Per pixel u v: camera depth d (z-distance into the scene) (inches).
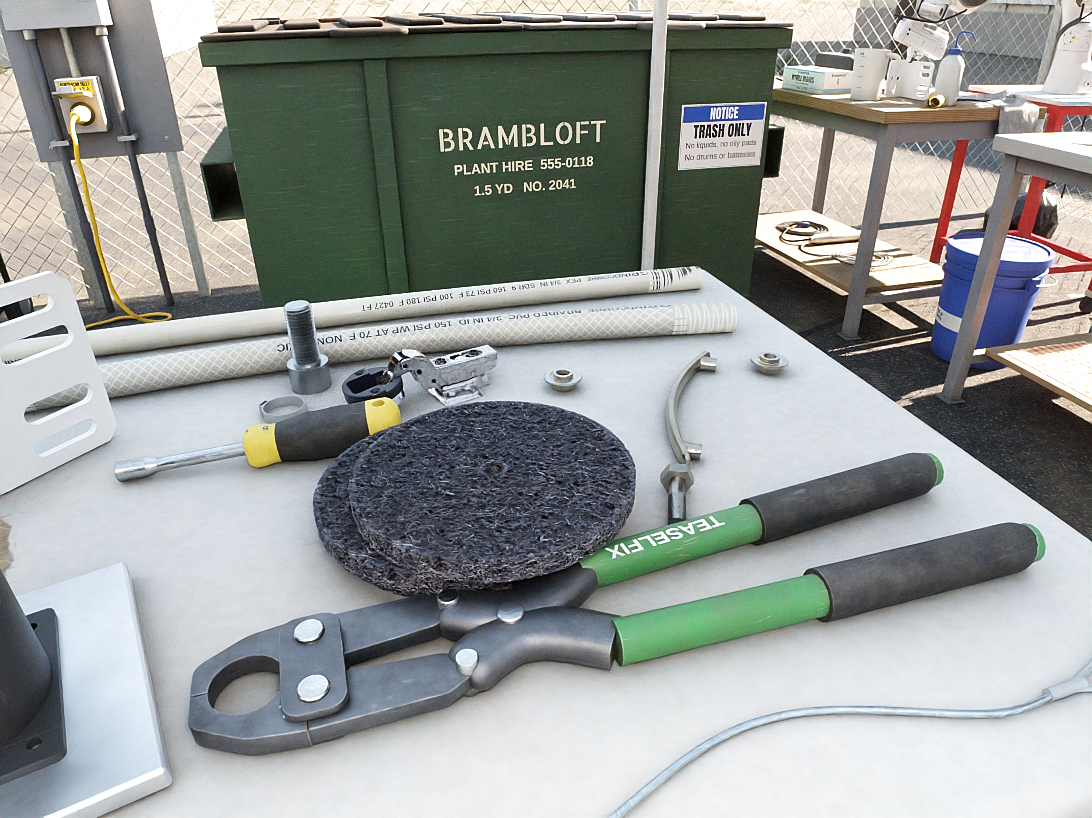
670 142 92.06
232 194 94.17
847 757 11.05
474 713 11.85
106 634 12.69
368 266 88.81
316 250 86.16
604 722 11.68
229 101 76.27
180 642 13.16
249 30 75.75
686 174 94.70
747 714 11.77
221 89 75.53
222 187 92.94
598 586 13.99
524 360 23.30
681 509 15.87
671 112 90.26
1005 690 12.05
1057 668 12.42
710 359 22.27
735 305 27.26
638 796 10.40
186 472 17.95
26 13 89.48
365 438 17.39
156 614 13.77
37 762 10.30
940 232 116.55
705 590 14.27
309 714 10.97
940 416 82.90
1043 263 85.39
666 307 24.39
